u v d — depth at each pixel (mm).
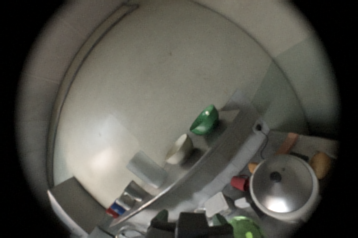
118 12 439
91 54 463
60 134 505
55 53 284
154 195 260
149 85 464
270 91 443
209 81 455
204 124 261
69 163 515
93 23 388
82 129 490
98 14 355
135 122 474
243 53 438
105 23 447
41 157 457
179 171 273
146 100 468
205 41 443
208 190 477
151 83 463
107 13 406
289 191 106
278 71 431
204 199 481
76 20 255
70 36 309
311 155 143
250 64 440
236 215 264
